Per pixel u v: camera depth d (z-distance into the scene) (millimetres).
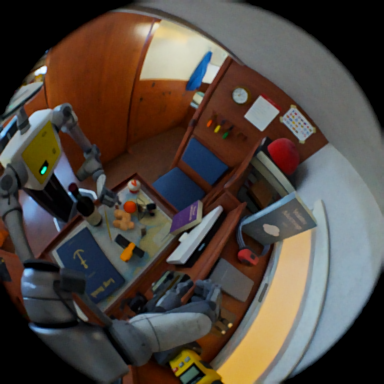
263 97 540
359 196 155
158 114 1723
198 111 841
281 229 290
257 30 59
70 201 878
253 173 528
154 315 108
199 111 837
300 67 93
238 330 211
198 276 258
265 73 357
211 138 946
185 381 56
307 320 97
